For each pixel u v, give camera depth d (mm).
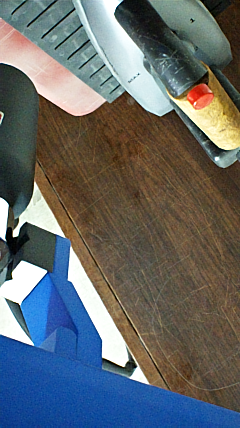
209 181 785
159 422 133
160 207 809
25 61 446
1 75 196
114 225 834
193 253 776
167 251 793
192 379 746
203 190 786
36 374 122
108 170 854
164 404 137
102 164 860
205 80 347
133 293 803
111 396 130
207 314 753
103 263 831
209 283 760
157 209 810
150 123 839
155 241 803
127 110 859
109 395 129
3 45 419
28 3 391
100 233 841
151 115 840
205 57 464
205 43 451
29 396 117
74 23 434
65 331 144
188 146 807
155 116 837
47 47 441
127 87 481
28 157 178
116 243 827
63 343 141
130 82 462
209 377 737
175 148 815
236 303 740
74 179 876
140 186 827
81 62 478
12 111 184
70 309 151
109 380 133
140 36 348
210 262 764
